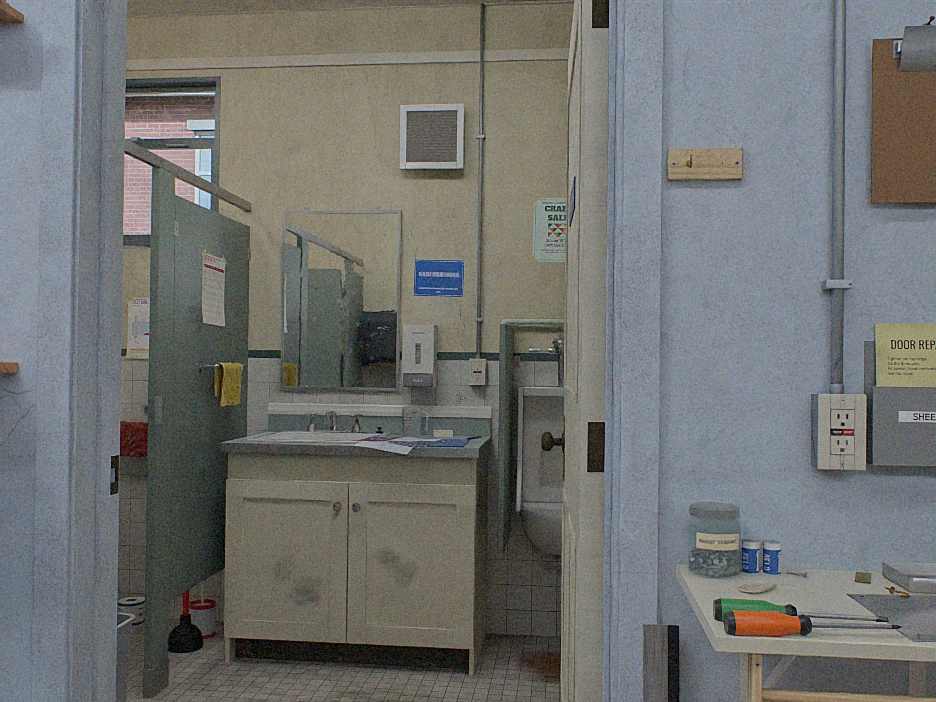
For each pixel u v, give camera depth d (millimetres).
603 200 1524
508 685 3096
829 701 996
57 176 1461
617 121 1376
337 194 3781
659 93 1353
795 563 1336
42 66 1466
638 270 1354
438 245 3729
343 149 3780
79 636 1481
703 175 1345
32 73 1482
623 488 1353
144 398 3867
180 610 3838
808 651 986
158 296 2956
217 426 3476
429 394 3727
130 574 3866
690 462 1355
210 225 3387
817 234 1337
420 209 3740
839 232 1309
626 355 1354
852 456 1284
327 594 3244
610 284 1431
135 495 3867
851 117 1334
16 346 1480
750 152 1350
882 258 1326
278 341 3803
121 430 3797
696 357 1355
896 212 1325
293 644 3329
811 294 1337
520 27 3701
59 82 1463
